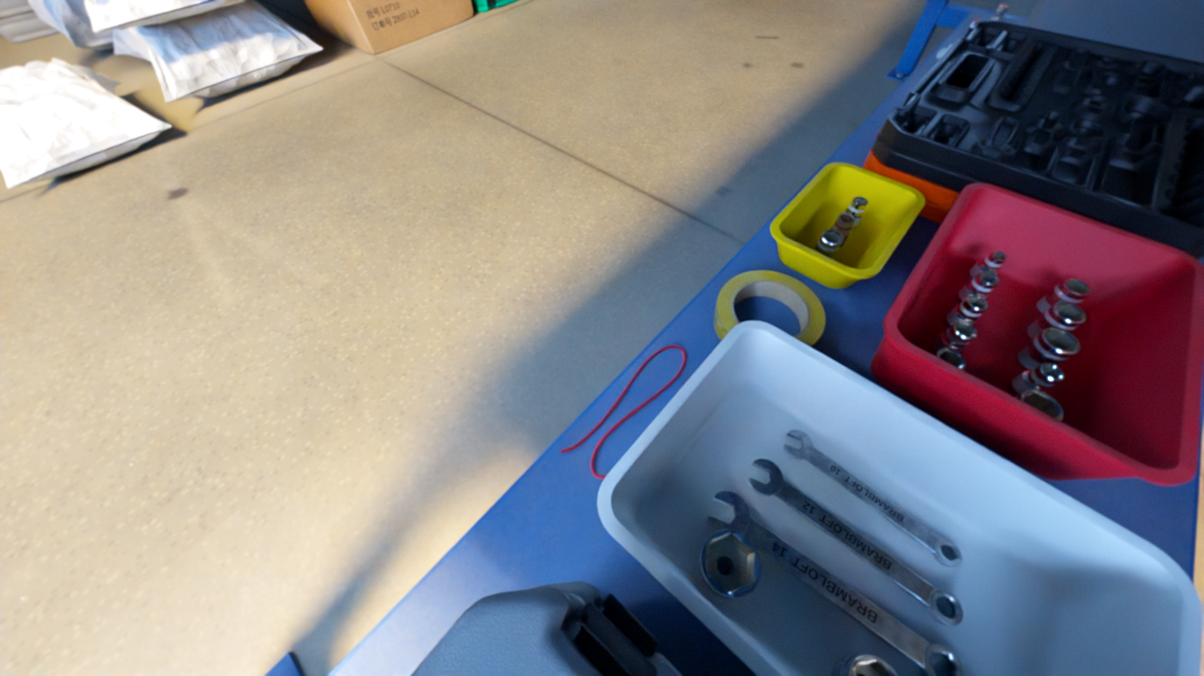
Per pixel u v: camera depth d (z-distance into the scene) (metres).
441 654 0.131
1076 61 0.606
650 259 0.720
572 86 1.101
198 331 0.648
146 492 0.505
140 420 0.561
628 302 0.664
